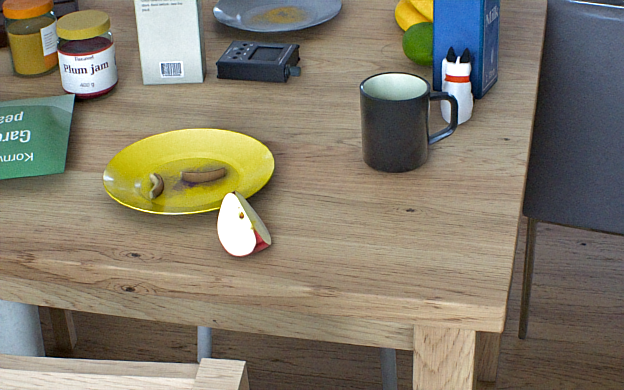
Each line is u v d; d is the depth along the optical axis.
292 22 1.720
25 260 1.196
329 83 1.537
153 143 1.366
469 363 1.170
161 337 2.291
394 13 1.753
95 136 1.429
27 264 1.198
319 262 1.167
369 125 1.298
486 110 1.453
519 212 1.238
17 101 1.436
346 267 1.158
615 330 2.253
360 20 1.731
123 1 1.849
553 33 1.878
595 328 2.262
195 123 1.448
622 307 2.319
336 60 1.603
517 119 1.429
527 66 1.569
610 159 1.946
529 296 2.195
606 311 2.310
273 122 1.442
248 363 2.212
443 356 1.173
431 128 1.414
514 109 1.454
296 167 1.340
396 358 2.210
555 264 2.466
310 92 1.515
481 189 1.282
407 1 1.701
